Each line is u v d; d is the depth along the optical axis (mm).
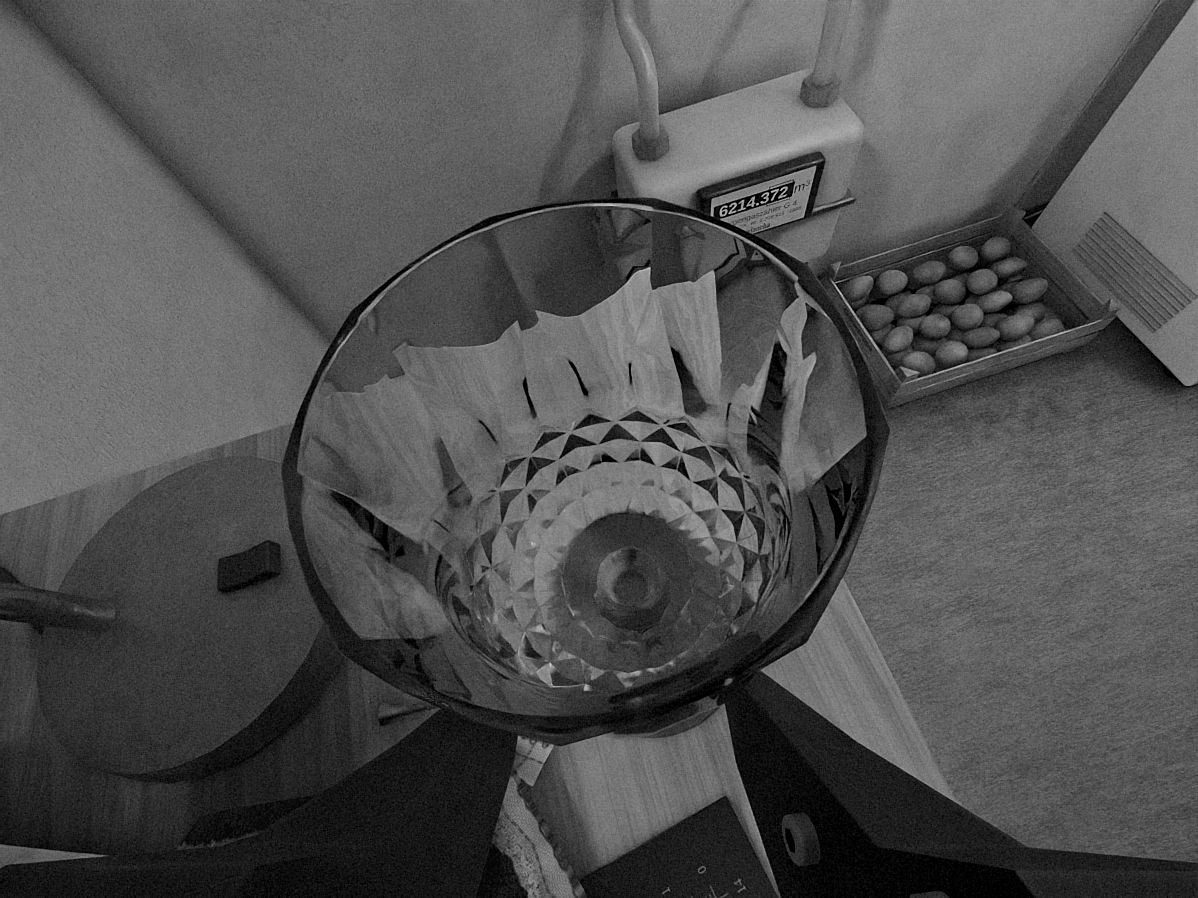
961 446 1118
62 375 473
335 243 876
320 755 195
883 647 975
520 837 164
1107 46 967
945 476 1095
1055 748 878
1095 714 890
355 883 57
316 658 196
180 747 184
